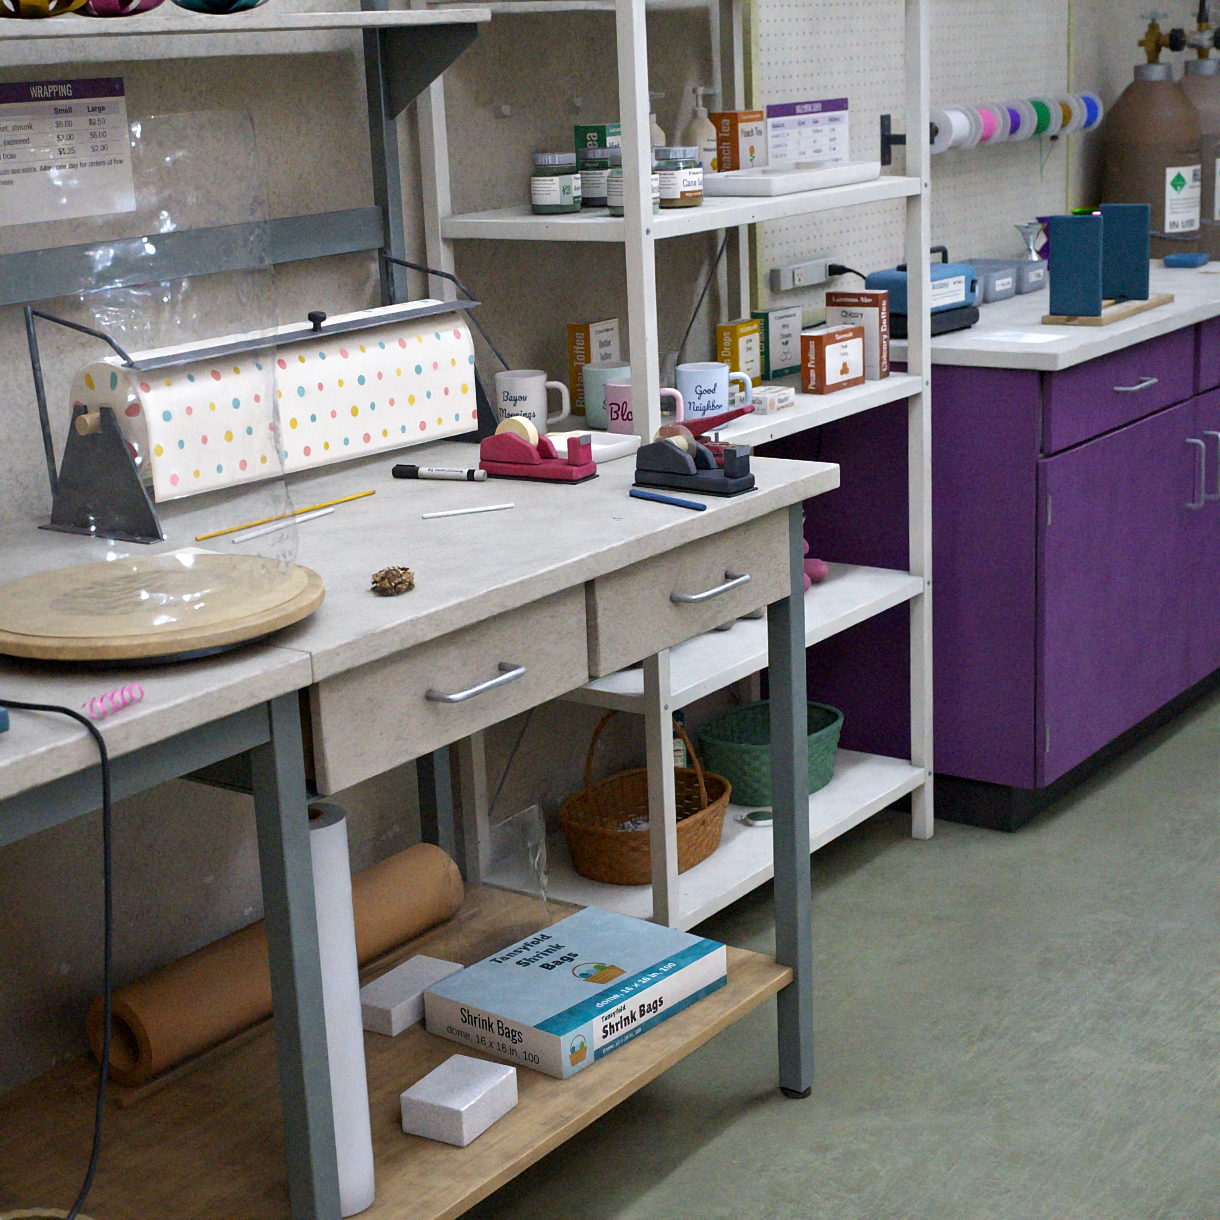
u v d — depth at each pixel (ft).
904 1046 10.395
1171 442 13.809
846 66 13.720
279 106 9.897
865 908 12.046
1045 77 16.071
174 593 6.970
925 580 12.605
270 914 7.014
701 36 12.580
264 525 8.547
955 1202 8.999
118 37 9.094
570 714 12.297
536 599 7.617
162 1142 8.444
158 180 9.362
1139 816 13.243
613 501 8.698
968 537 12.692
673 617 8.505
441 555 7.907
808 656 13.555
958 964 11.275
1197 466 14.230
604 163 11.207
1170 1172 9.156
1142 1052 10.227
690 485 8.782
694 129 11.935
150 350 8.620
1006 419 12.370
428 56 9.984
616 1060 8.952
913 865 12.632
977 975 11.134
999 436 12.421
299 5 9.926
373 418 9.362
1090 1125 9.575
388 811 11.096
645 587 8.322
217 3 8.759
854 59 13.791
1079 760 13.185
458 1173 8.111
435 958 9.716
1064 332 12.822
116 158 9.152
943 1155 9.377
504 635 7.638
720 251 12.777
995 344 12.469
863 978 11.160
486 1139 8.354
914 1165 9.306
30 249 8.850
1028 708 12.721
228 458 8.686
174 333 9.538
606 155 10.840
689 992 9.402
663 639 8.465
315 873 7.491
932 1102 9.843
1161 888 12.137
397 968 9.627
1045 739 12.721
